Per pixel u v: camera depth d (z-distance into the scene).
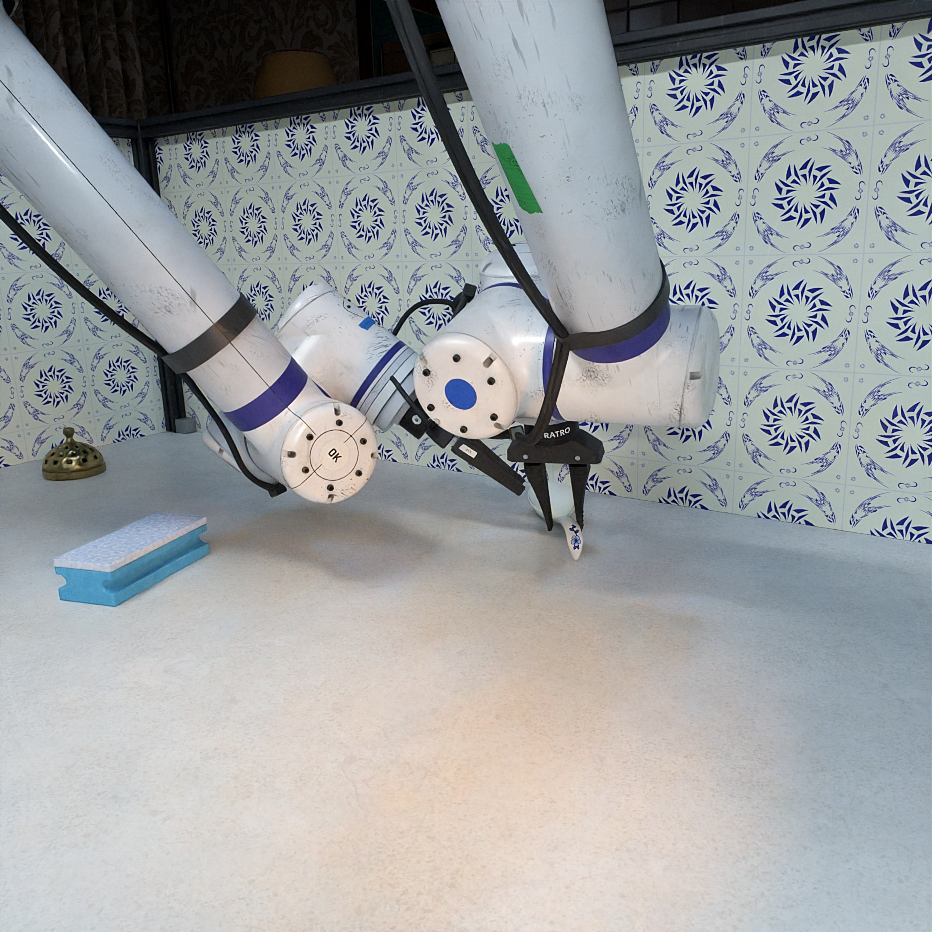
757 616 0.801
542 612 0.825
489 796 0.554
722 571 0.911
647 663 0.720
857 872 0.478
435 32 1.910
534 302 0.613
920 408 0.946
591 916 0.453
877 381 0.965
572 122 0.494
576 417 0.736
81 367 1.556
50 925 0.459
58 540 1.080
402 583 0.907
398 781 0.573
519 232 1.187
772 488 1.061
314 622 0.820
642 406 0.694
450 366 0.730
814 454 1.023
